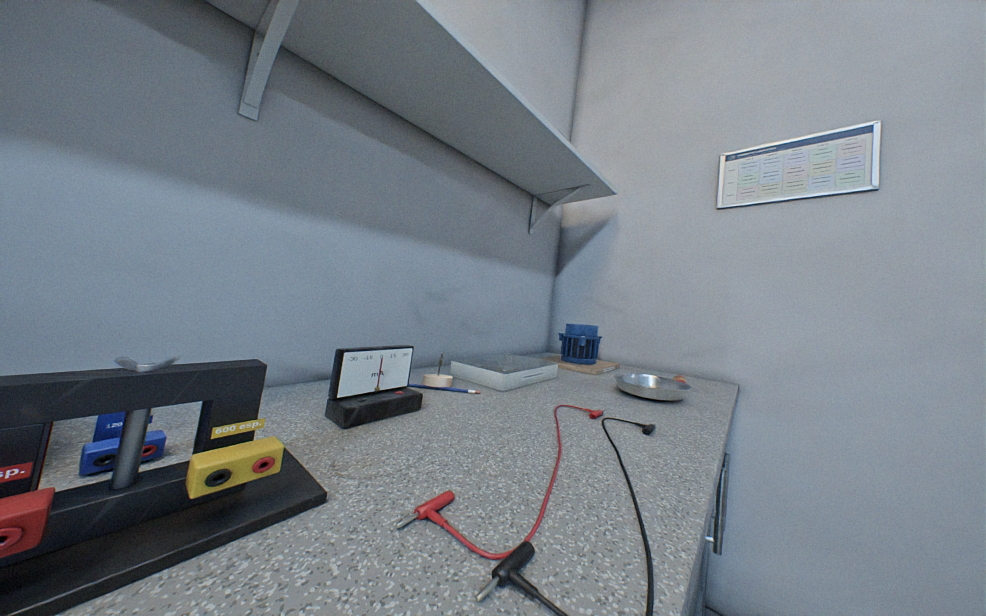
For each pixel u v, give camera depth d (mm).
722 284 928
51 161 366
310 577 183
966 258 663
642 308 1061
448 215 835
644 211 1101
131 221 415
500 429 425
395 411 442
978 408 629
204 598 166
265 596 169
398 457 330
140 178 419
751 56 961
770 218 878
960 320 657
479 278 941
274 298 543
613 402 598
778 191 870
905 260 714
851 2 833
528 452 363
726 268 927
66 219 376
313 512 237
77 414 181
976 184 667
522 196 1089
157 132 429
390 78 587
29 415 169
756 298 873
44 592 154
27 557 171
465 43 505
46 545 175
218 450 214
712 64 1028
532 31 1084
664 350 1001
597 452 376
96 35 386
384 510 245
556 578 194
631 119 1179
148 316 431
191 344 465
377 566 194
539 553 213
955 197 682
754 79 948
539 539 226
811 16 882
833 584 716
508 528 235
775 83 913
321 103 584
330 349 619
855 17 824
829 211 805
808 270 814
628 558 214
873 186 755
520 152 829
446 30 476
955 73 706
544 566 203
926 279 692
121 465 201
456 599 176
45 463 274
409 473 301
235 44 486
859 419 725
